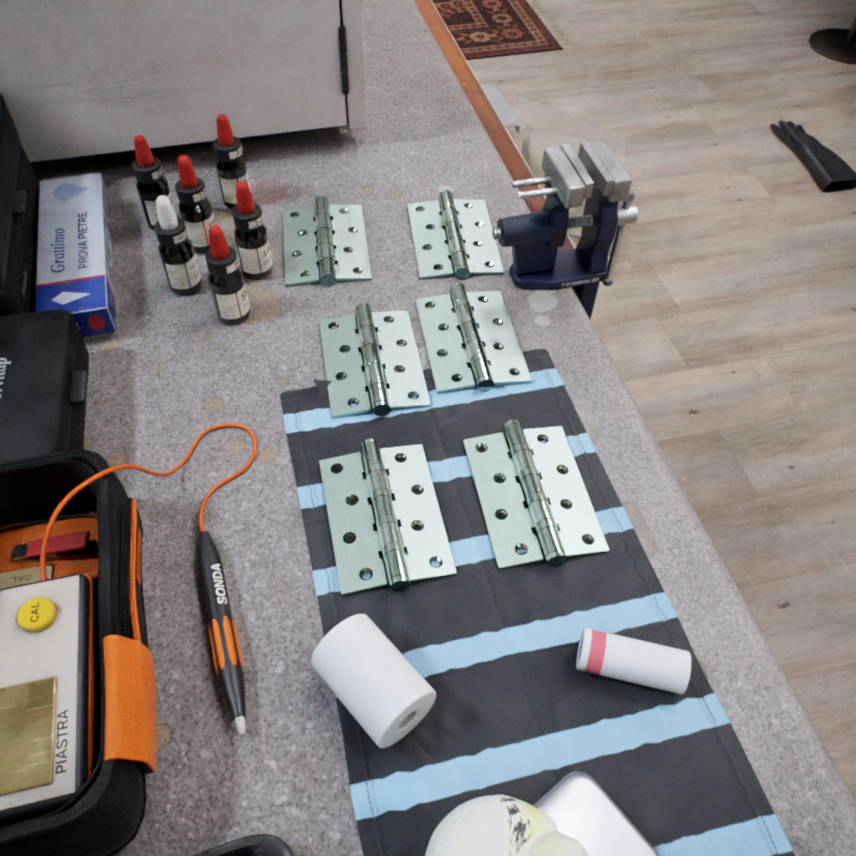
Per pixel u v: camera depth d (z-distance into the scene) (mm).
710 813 404
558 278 649
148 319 625
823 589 1609
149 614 469
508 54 2987
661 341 2048
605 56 3001
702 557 499
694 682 447
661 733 429
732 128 2697
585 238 648
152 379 586
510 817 319
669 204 2420
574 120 2713
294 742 424
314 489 526
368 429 558
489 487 524
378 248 685
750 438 1852
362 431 557
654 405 1911
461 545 500
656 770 417
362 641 418
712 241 2310
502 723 431
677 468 1794
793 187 2486
